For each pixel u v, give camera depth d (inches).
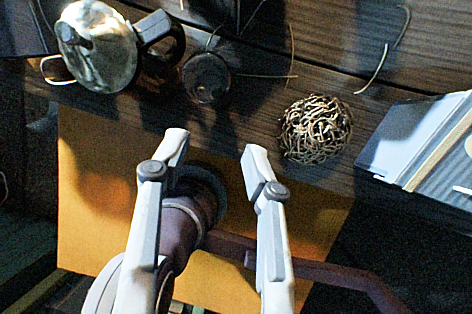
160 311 6.29
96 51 4.73
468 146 5.96
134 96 6.56
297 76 8.07
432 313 46.29
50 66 5.37
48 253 42.13
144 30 5.13
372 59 7.74
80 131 16.37
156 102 7.79
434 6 7.17
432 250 42.21
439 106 6.23
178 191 11.60
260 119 8.82
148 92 6.67
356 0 7.31
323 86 8.16
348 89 8.09
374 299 10.24
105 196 17.91
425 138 6.09
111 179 17.33
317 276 11.04
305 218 16.18
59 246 20.18
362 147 8.66
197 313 39.95
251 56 8.16
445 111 5.90
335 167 9.03
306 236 16.64
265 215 2.71
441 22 7.26
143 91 6.42
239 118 8.92
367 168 7.90
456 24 7.24
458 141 5.97
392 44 7.55
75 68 5.22
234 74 8.43
